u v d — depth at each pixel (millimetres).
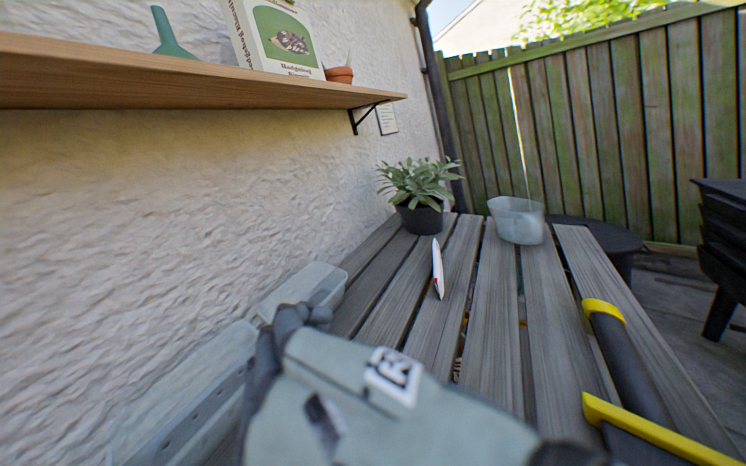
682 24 837
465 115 1387
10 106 196
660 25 861
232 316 331
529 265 379
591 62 1005
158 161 286
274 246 401
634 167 1009
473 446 56
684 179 932
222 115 358
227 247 338
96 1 260
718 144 860
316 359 84
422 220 517
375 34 860
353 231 590
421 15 1215
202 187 322
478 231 514
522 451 55
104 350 231
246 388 109
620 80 966
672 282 988
